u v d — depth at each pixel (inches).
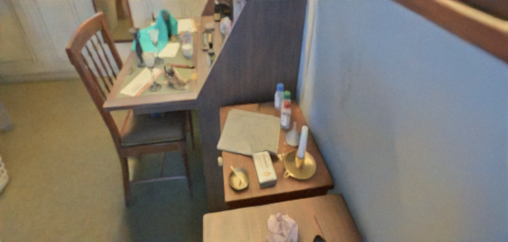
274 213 26.43
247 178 30.30
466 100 14.02
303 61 39.92
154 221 59.71
